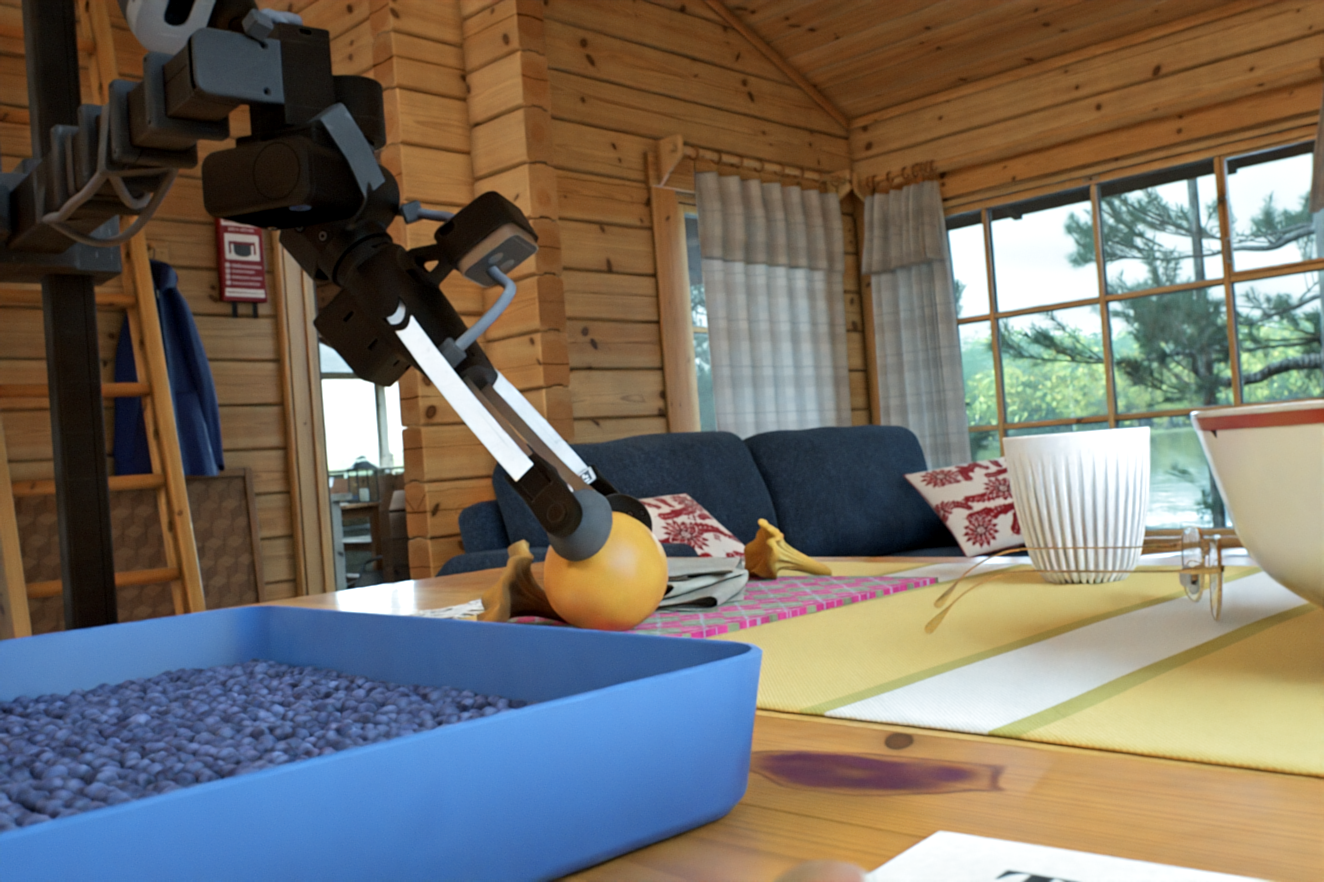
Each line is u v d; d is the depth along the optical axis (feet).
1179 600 2.169
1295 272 13.053
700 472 11.130
